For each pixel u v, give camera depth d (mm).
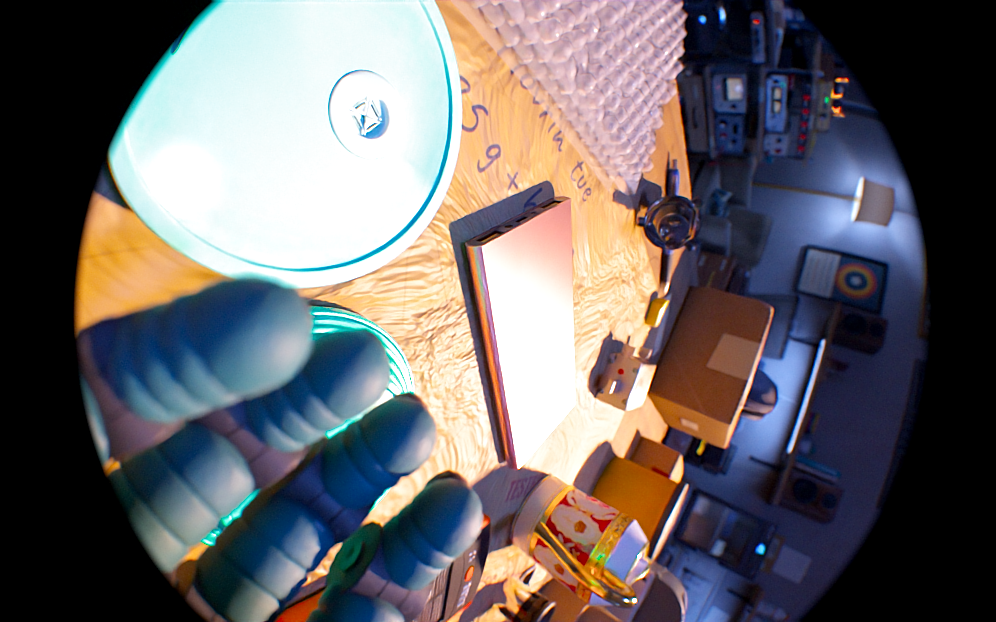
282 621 125
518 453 222
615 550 229
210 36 58
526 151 167
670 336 471
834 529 1634
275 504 54
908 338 1811
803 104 1509
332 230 90
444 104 104
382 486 61
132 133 54
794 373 2081
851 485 1685
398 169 99
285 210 80
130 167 55
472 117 138
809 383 2017
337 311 114
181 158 62
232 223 73
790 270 2348
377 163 94
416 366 153
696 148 2091
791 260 2372
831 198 2403
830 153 2133
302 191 82
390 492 162
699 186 2170
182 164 62
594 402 328
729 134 1904
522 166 168
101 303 70
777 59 1380
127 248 72
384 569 59
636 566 269
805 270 2293
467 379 181
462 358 174
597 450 377
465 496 65
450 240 148
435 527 60
